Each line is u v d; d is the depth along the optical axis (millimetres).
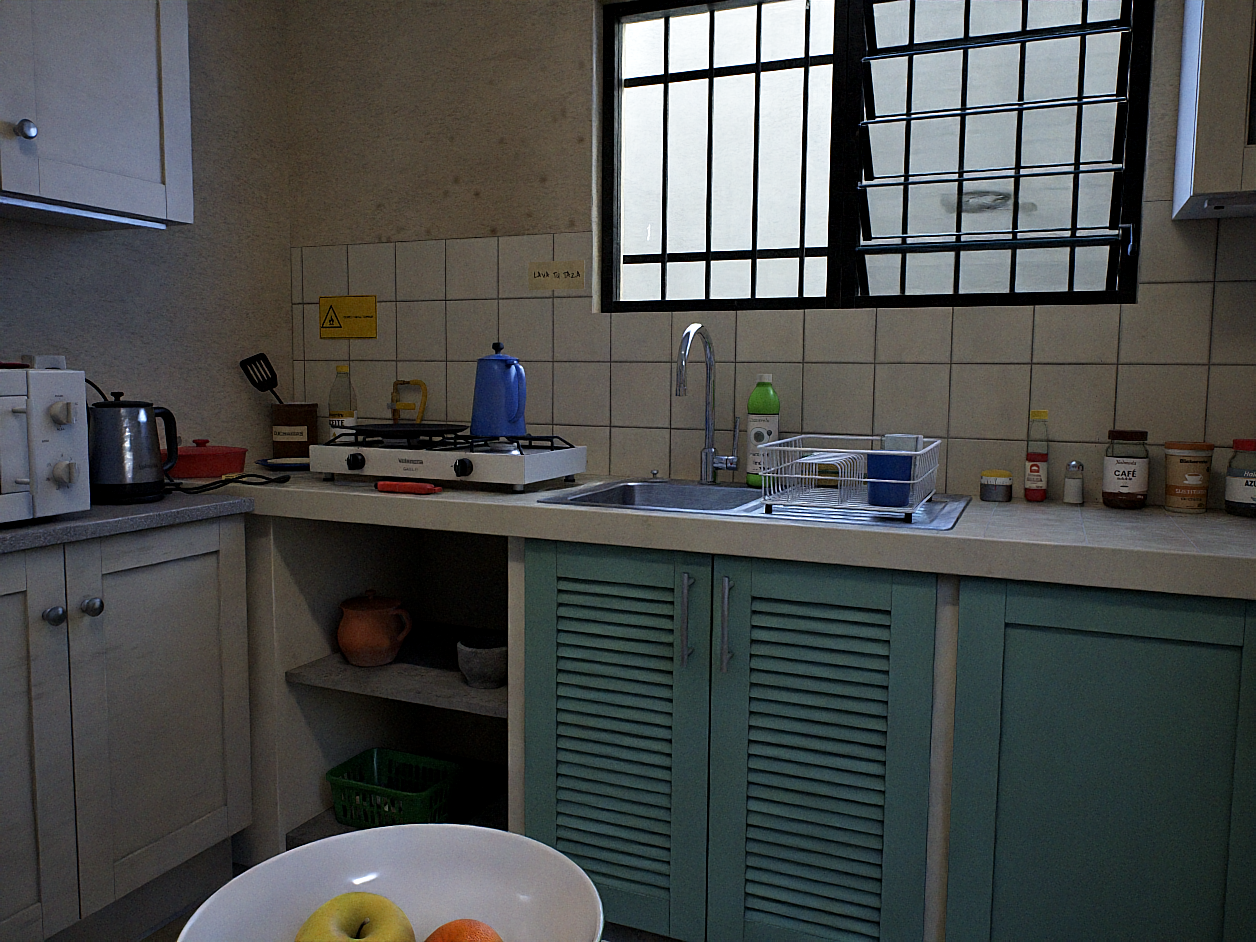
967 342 2068
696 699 1765
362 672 2212
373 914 603
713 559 1743
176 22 2017
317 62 2677
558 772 1896
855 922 1688
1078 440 1999
